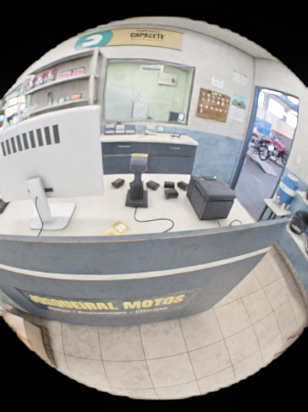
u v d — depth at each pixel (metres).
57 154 0.391
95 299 0.519
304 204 1.293
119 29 0.879
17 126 0.274
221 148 2.408
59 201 0.642
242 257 0.523
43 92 1.260
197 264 0.465
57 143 0.366
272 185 3.548
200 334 0.959
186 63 1.467
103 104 1.704
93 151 0.418
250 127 2.130
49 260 0.333
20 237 0.281
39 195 0.437
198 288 0.615
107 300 0.536
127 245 0.344
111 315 0.692
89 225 0.555
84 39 0.847
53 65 1.008
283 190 1.409
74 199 0.666
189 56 1.388
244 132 2.266
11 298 0.535
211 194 0.568
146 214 0.641
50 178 0.441
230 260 0.509
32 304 0.560
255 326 0.950
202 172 2.641
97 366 0.625
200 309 0.947
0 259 0.300
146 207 0.667
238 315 1.077
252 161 4.961
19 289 0.435
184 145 1.865
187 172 2.094
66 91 1.398
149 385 0.537
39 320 0.785
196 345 0.877
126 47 1.186
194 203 0.678
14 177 0.387
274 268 1.493
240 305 1.160
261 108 7.174
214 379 0.545
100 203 0.664
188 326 1.021
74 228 0.532
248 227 0.409
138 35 1.051
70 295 0.479
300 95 0.836
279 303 1.100
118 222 0.584
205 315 1.102
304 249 1.065
